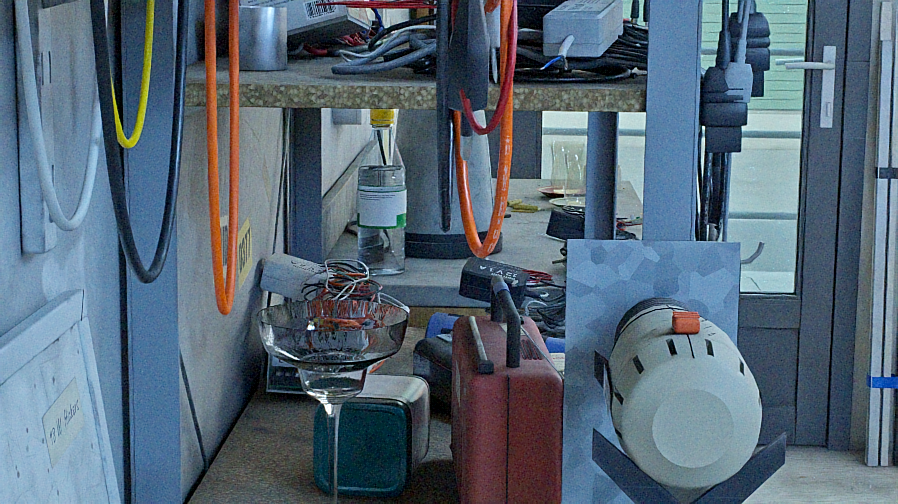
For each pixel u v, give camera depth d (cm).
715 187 123.2
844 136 445.4
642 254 107.1
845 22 441.4
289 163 201.8
